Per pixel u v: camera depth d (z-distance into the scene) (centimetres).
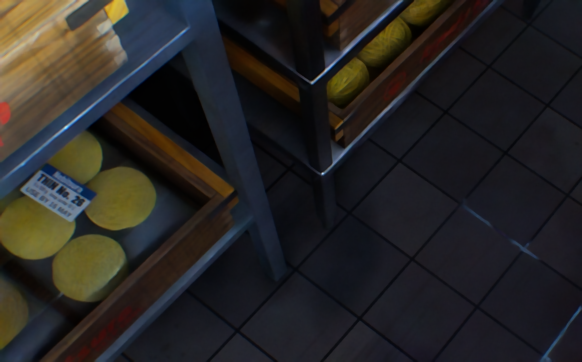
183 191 107.1
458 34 131.6
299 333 135.2
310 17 84.1
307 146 113.9
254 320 135.4
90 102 64.5
